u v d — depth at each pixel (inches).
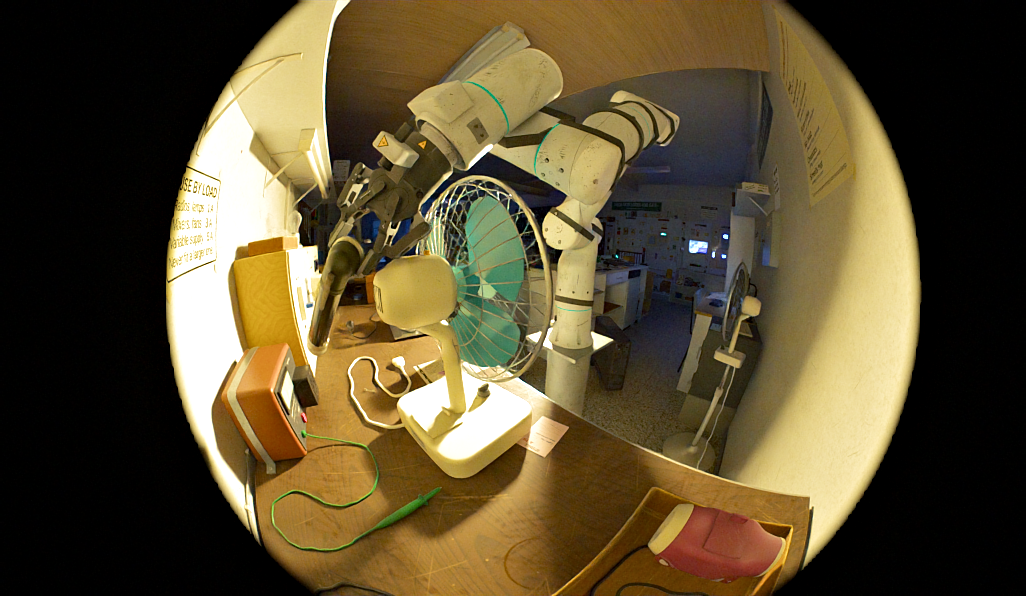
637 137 12.88
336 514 4.81
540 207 322.20
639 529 7.16
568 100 83.86
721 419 46.40
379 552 4.03
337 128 45.60
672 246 204.58
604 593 3.66
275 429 5.63
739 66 18.83
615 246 254.78
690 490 8.95
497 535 7.21
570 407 31.41
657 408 63.33
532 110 9.89
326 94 26.15
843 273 8.76
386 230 8.59
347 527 4.45
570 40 27.45
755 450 20.04
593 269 28.51
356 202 7.89
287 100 5.42
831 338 10.02
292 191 24.15
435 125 7.46
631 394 71.71
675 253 207.53
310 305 16.30
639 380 79.90
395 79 33.32
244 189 7.04
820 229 14.06
